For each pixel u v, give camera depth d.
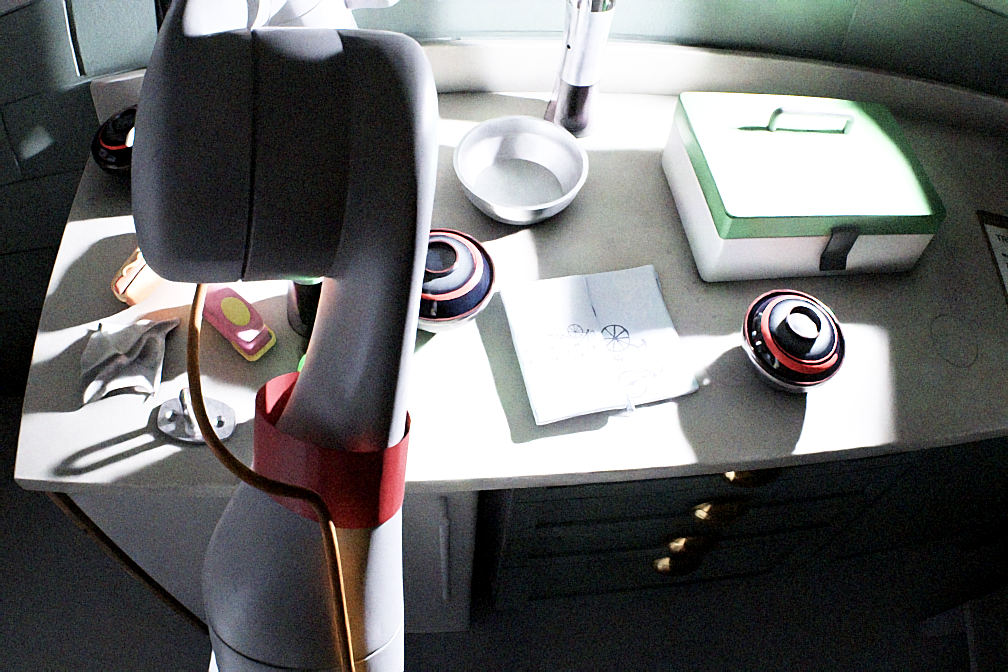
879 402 0.946
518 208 0.975
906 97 1.227
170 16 0.261
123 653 1.485
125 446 0.822
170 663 1.497
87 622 1.505
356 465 0.284
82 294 0.924
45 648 1.435
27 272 1.379
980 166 1.235
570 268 1.009
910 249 1.016
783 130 1.003
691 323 0.982
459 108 1.151
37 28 0.896
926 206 0.962
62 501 0.897
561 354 0.924
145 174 0.221
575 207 1.065
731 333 0.980
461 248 0.904
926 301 1.043
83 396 0.832
